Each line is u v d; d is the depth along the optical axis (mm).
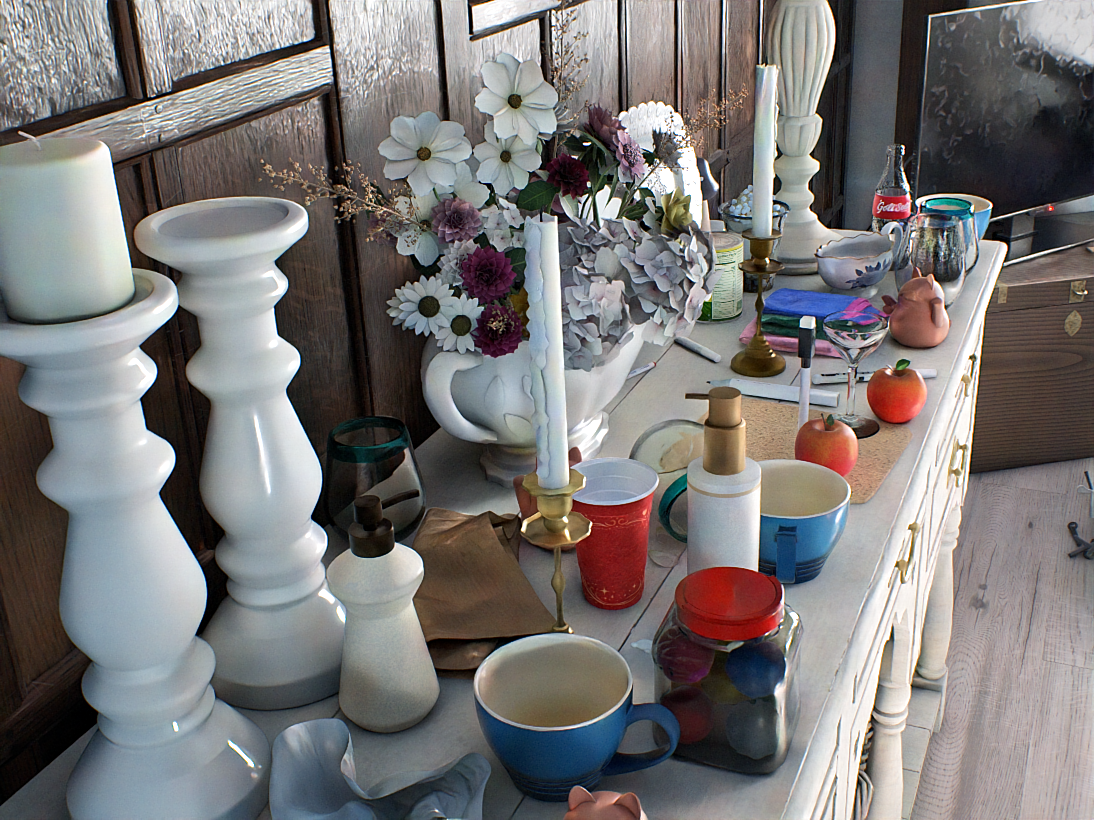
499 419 1166
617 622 1038
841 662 979
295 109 1204
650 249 1146
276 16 1159
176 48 1042
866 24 3495
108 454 736
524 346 1153
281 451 907
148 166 1018
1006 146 2980
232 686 948
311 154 1237
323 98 1241
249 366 875
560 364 871
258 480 901
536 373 869
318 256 1269
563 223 1221
